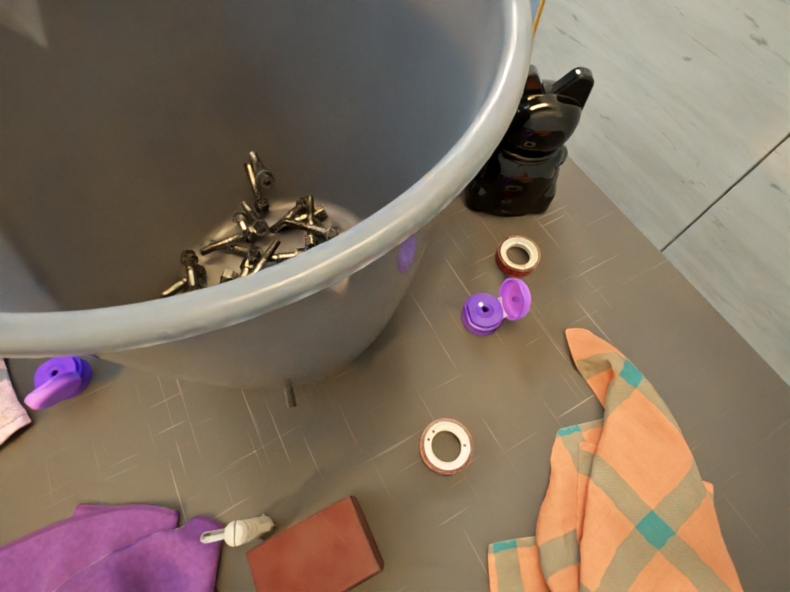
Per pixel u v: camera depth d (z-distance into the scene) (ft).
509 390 1.232
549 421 1.194
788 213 2.236
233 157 1.321
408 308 1.345
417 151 1.034
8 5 0.818
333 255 0.382
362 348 1.012
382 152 1.192
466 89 0.719
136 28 0.973
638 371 1.196
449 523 1.078
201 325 0.360
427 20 0.821
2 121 0.828
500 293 1.294
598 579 0.940
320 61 1.096
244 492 1.104
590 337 1.281
